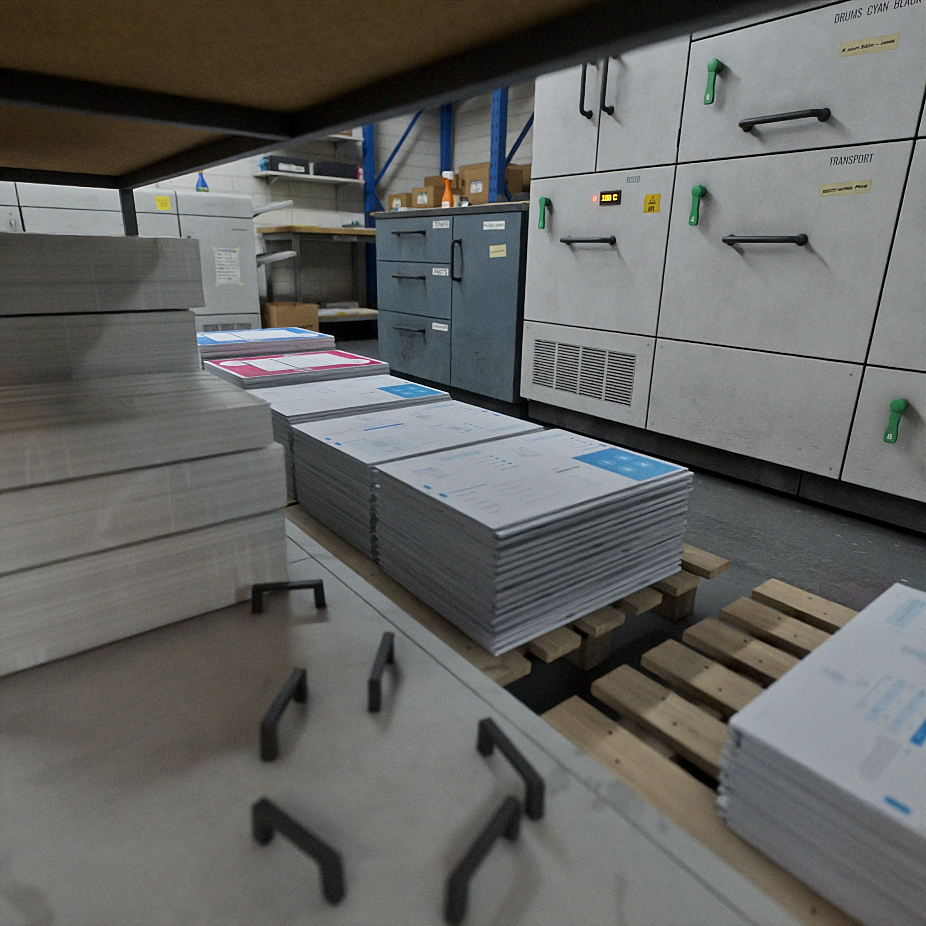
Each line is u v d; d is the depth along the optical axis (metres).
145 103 0.737
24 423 0.728
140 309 1.049
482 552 0.883
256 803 0.534
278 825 0.514
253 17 0.495
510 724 0.688
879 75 1.478
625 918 0.488
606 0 0.448
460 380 2.944
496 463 1.116
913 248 1.487
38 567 0.742
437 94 0.605
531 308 2.501
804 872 0.582
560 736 0.672
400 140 5.391
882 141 1.502
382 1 0.458
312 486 1.332
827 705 0.637
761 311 1.792
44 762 0.624
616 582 1.050
